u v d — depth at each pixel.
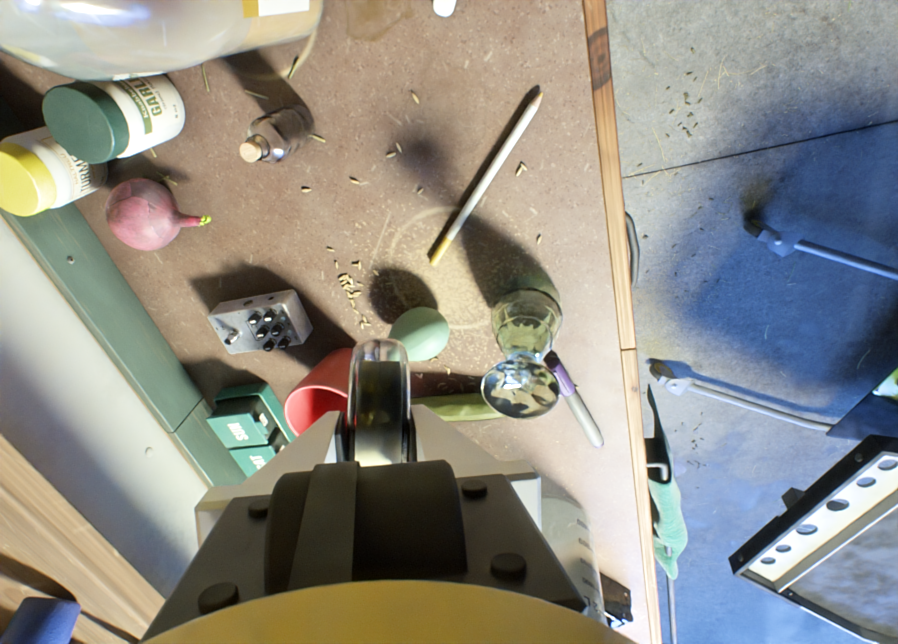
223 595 0.080
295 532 0.085
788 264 1.375
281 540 0.084
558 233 0.511
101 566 0.354
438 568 0.085
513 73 0.438
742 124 1.210
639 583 0.816
